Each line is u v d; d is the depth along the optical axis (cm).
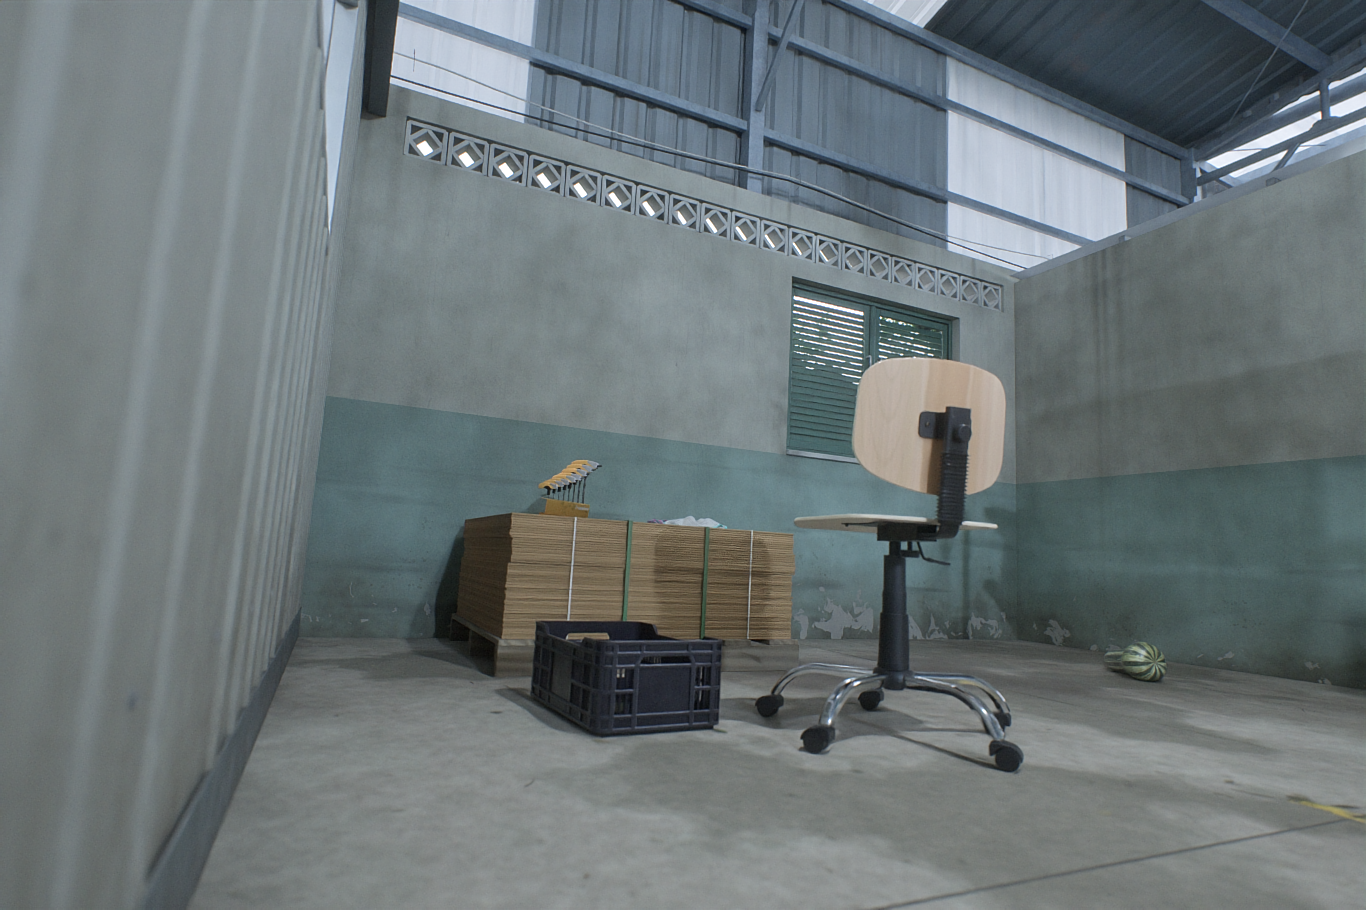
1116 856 111.2
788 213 443.5
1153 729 210.3
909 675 182.4
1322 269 354.9
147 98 38.3
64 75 26.5
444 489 341.6
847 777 145.6
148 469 43.9
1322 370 350.5
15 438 25.9
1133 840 118.5
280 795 118.3
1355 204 345.7
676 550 275.1
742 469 411.6
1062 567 464.6
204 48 45.5
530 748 154.5
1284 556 356.5
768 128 462.8
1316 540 345.6
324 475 320.6
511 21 393.6
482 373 354.6
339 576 319.1
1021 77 559.8
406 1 370.4
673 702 175.6
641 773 140.9
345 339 329.8
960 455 172.5
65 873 38.1
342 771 132.3
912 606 453.9
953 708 226.4
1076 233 579.8
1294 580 351.8
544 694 196.7
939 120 527.9
